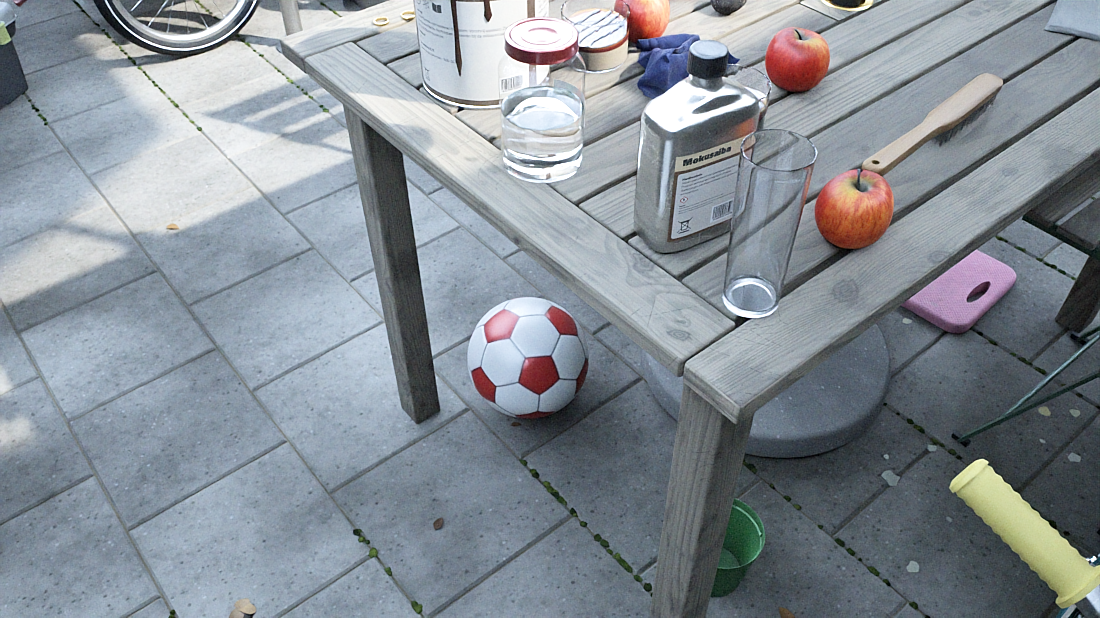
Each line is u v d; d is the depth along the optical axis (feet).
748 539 4.624
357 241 6.662
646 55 3.610
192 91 8.172
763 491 5.086
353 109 3.538
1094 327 5.973
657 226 2.744
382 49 3.757
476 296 6.235
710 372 2.474
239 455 5.295
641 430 5.401
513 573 4.743
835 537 4.885
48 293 6.294
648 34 3.675
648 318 2.624
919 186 3.062
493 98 3.388
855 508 5.002
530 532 4.914
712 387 2.450
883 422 5.426
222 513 5.016
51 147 7.562
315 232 6.741
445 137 3.291
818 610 4.578
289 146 7.540
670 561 3.526
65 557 4.829
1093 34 3.754
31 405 5.578
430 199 7.039
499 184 3.087
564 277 2.818
